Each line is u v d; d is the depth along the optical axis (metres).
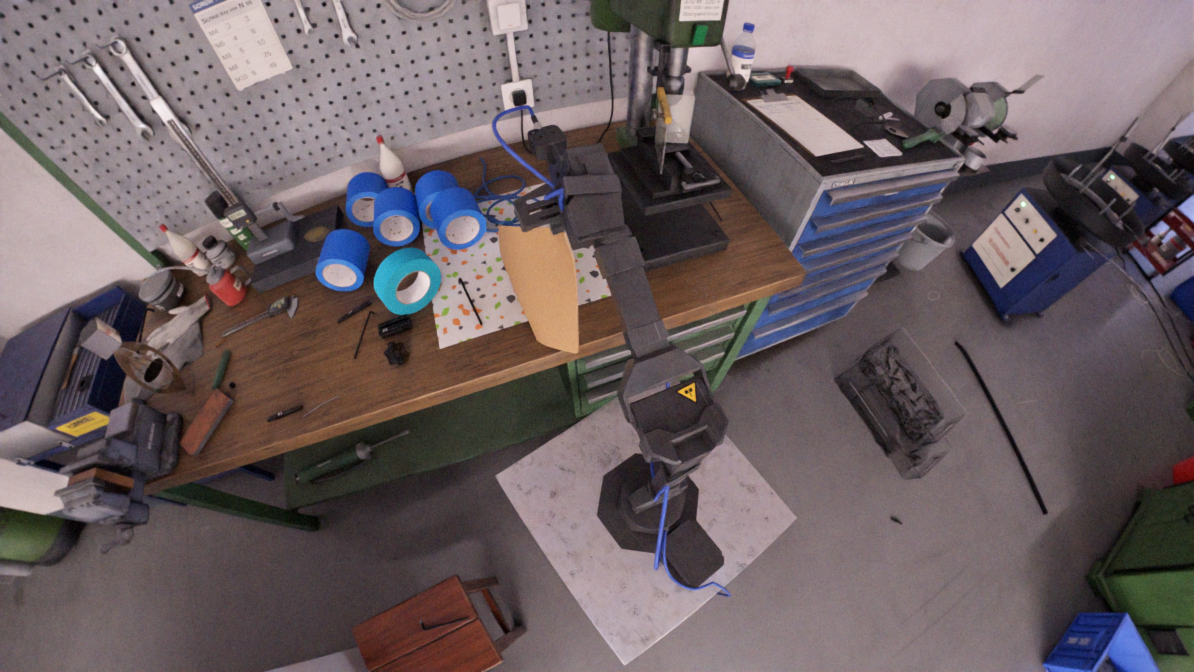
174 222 0.809
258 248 0.831
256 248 0.831
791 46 1.138
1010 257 1.737
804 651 1.120
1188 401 1.518
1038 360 1.712
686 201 0.758
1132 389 1.589
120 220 0.715
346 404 0.710
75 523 1.124
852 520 1.355
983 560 1.215
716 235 0.889
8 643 0.825
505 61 0.896
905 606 1.164
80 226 0.685
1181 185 1.665
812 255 1.132
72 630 0.933
